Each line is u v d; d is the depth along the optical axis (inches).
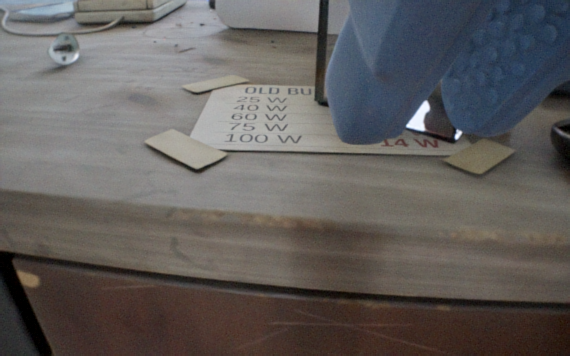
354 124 2.80
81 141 7.28
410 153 7.10
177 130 7.76
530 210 5.71
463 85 3.17
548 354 6.33
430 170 6.67
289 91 9.74
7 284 7.87
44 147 7.04
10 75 10.94
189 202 5.70
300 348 6.73
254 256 5.77
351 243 5.49
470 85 3.10
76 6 17.06
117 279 6.39
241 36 15.28
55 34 15.65
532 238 5.21
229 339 6.81
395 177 6.44
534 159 7.15
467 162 6.81
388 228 5.36
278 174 6.43
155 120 8.16
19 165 6.45
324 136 7.60
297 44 14.29
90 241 5.99
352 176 6.44
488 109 2.95
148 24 17.51
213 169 6.51
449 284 5.69
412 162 6.90
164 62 11.96
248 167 6.59
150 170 6.43
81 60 12.25
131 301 6.61
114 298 6.63
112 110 8.61
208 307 6.46
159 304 6.56
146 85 10.08
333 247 5.55
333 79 3.01
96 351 7.50
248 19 16.21
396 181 6.34
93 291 6.61
